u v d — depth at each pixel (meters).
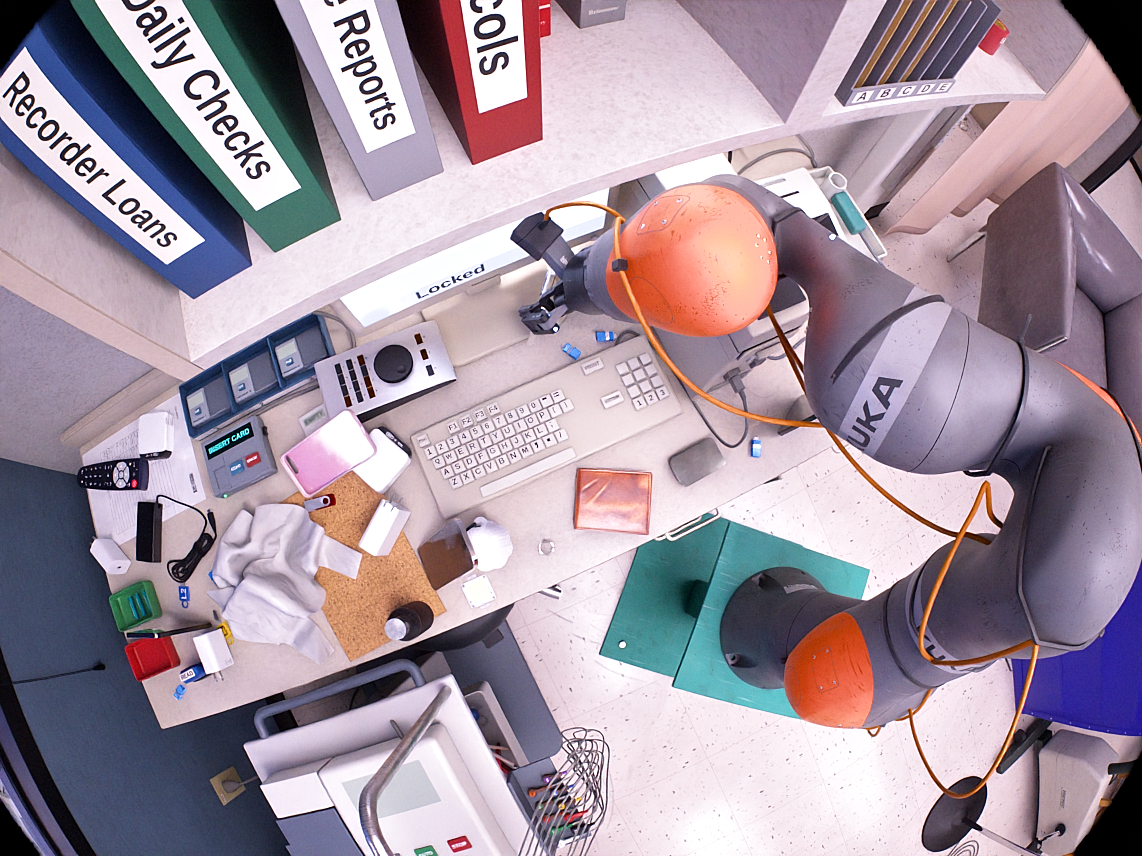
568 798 0.759
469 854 0.634
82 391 0.740
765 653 0.832
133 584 0.778
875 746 1.429
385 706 0.744
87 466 0.830
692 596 1.498
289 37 0.348
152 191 0.216
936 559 0.448
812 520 1.567
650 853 1.377
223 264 0.302
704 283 0.395
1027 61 0.377
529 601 1.527
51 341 0.588
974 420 0.309
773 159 0.960
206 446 0.818
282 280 0.318
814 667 0.582
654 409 0.851
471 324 0.875
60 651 0.705
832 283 0.381
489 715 1.074
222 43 0.164
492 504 0.840
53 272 0.179
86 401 0.772
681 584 1.523
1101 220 1.015
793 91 0.314
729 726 1.456
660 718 1.463
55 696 0.631
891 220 1.765
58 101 0.128
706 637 0.981
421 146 0.298
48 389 0.670
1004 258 1.279
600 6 0.340
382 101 0.250
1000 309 1.248
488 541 0.735
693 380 0.812
